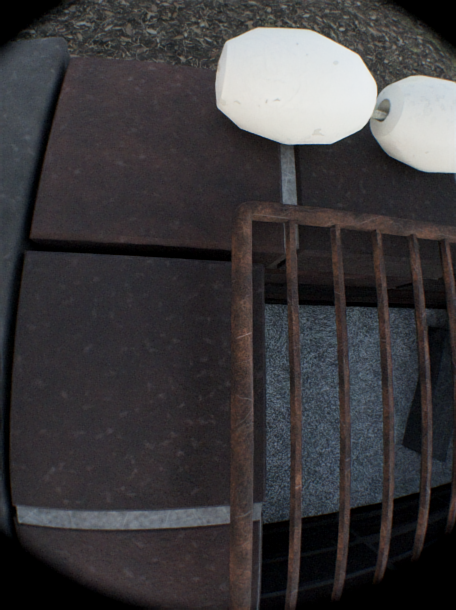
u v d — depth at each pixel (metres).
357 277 0.344
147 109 0.244
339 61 0.187
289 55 0.181
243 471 0.183
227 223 0.239
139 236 0.223
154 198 0.231
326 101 0.196
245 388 0.192
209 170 0.245
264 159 0.257
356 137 0.284
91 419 0.194
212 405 0.211
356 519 0.485
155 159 0.237
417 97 0.214
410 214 0.280
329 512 0.501
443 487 0.549
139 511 0.191
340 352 0.216
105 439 0.193
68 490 0.182
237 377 0.194
